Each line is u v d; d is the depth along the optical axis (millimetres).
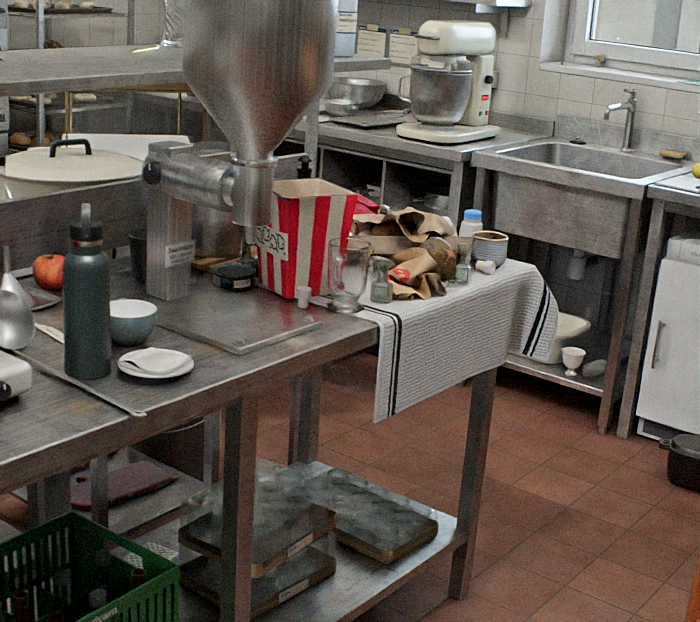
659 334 3507
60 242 2153
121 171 2547
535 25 4216
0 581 1989
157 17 5359
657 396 3604
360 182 4461
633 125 4000
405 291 2109
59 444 1431
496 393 4029
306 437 2905
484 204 3845
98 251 1598
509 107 4371
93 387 1613
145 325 1770
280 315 1953
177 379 1666
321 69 1700
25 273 2134
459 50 3831
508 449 3567
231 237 2237
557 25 4286
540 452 3560
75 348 1624
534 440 3648
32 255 2105
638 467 3494
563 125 4222
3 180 2509
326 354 1871
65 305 1614
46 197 2096
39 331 1826
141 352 1724
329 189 2138
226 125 1742
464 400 3944
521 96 4325
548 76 4231
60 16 4169
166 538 2507
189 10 1674
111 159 2625
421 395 2153
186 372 1661
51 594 2039
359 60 2436
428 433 3648
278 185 2131
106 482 2519
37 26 4096
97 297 1605
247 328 1875
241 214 1814
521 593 2741
